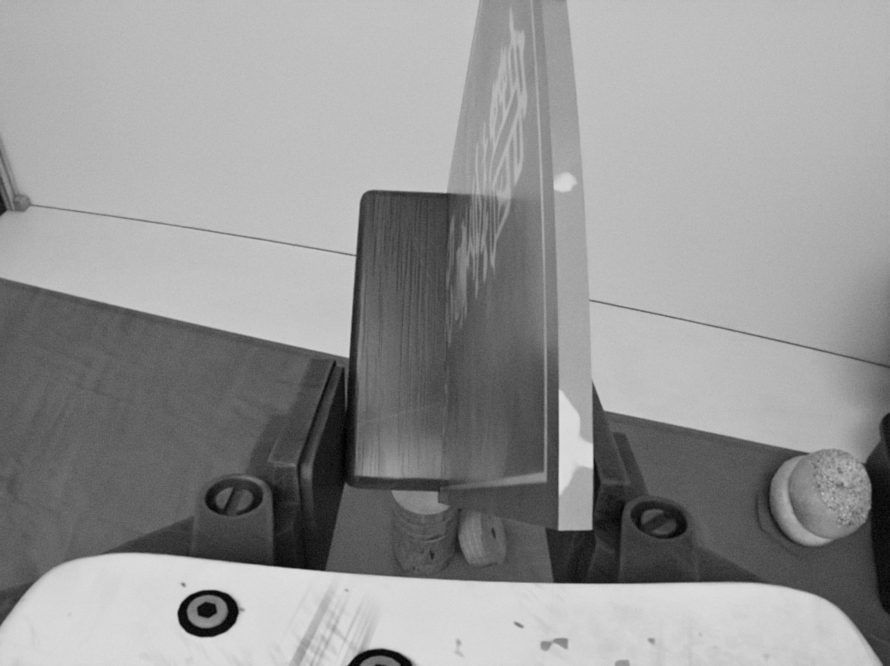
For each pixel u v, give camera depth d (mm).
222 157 634
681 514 97
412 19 490
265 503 95
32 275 651
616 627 59
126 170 677
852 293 545
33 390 529
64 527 433
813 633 57
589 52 472
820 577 420
